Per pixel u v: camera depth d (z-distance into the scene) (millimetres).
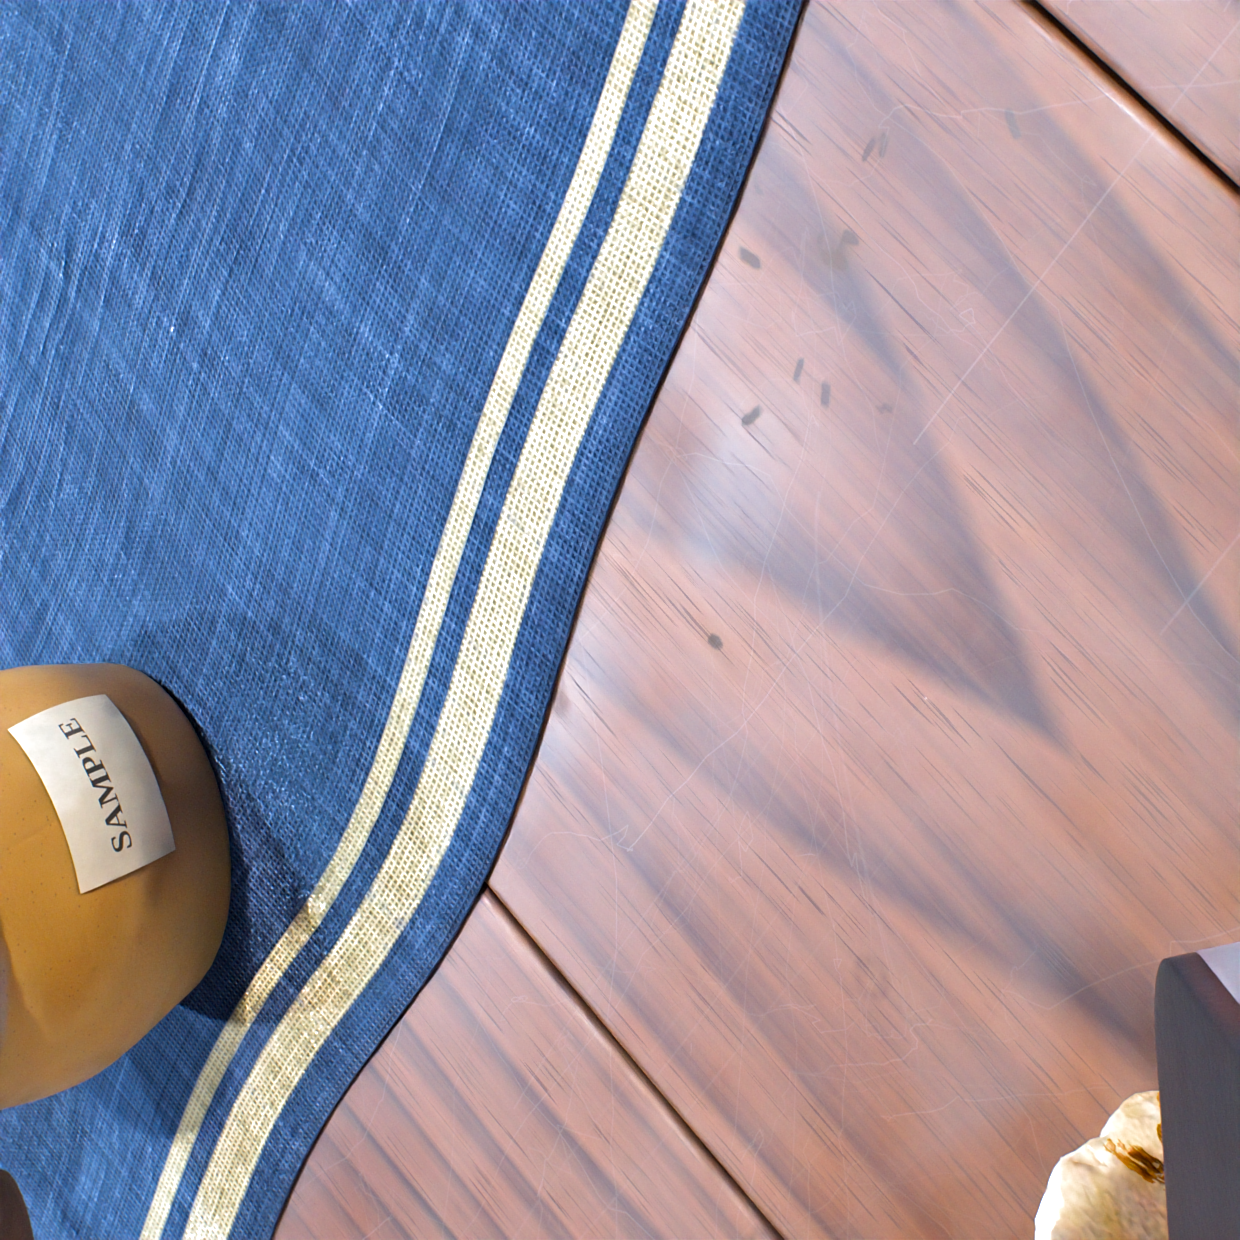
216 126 428
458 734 415
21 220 465
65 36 449
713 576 379
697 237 368
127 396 453
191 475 446
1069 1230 242
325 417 423
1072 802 346
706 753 385
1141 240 326
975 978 361
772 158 360
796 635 371
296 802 443
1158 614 333
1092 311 332
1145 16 320
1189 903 338
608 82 374
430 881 425
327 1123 454
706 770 386
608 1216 414
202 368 440
